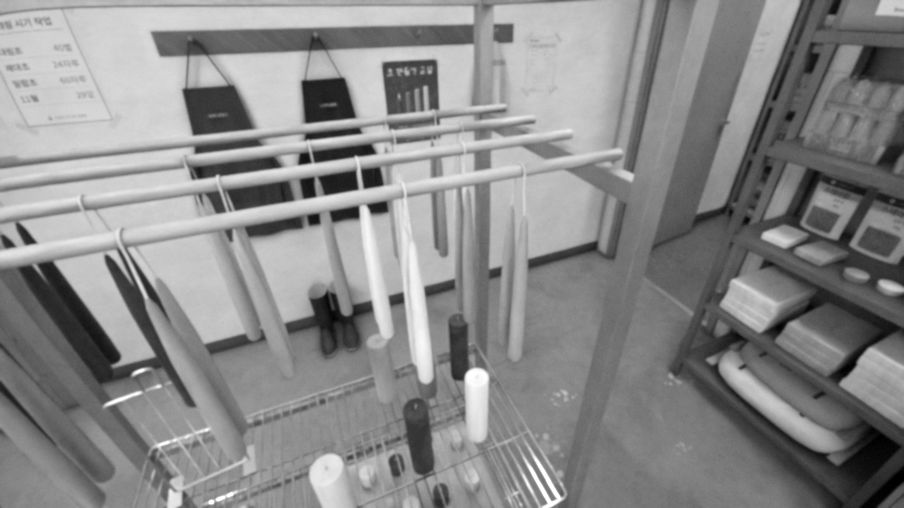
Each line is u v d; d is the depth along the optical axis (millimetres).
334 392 1000
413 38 1887
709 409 1910
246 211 338
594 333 2381
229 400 440
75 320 499
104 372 537
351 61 1830
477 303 1061
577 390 2020
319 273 2298
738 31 2532
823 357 1433
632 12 2315
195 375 371
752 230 1647
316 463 690
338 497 690
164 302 360
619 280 501
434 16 1883
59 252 292
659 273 2923
